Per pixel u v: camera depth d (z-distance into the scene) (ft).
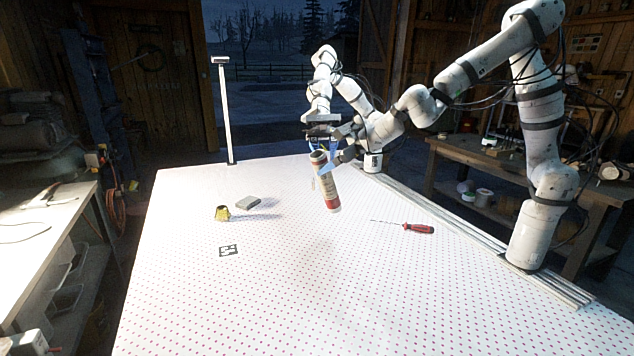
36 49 7.909
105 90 8.816
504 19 2.288
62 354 3.358
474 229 3.573
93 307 4.694
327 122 3.326
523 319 2.406
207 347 2.135
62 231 3.510
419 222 3.833
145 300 2.540
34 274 2.823
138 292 2.625
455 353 2.117
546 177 2.510
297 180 5.111
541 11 2.031
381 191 4.728
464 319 2.398
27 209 4.000
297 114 27.529
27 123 4.749
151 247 3.250
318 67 4.101
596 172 6.325
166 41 13.818
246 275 2.851
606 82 15.430
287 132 20.675
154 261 3.028
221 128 21.577
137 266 2.952
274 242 3.371
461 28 19.893
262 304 2.516
